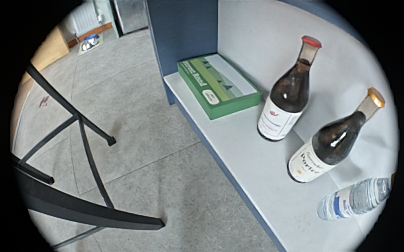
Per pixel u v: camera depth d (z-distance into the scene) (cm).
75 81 81.4
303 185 31.3
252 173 33.4
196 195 47.5
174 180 50.0
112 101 68.3
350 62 16.4
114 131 59.7
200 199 46.9
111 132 59.6
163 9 29.9
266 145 36.6
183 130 59.0
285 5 19.4
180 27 37.0
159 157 54.0
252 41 34.2
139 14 96.1
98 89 73.9
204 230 42.0
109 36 118.2
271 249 37.6
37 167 51.1
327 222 26.2
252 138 37.6
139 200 46.6
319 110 28.3
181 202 46.5
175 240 40.4
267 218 28.4
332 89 22.9
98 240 38.5
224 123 39.8
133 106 65.8
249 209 44.8
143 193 47.8
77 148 56.2
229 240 40.2
